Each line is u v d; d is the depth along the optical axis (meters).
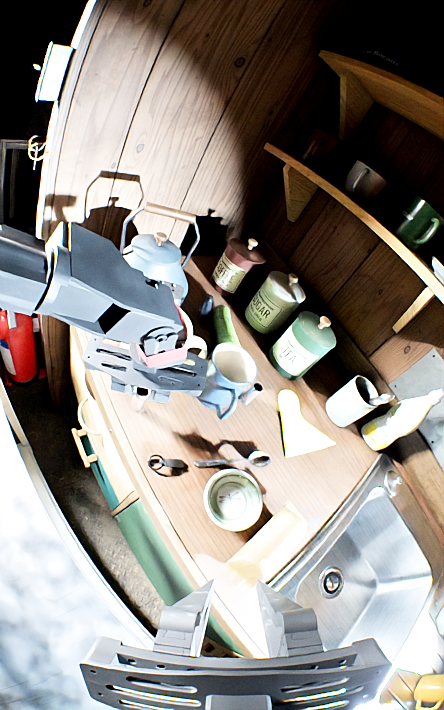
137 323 0.201
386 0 0.278
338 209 0.649
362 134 0.534
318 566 0.491
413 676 0.174
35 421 1.068
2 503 0.266
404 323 0.521
